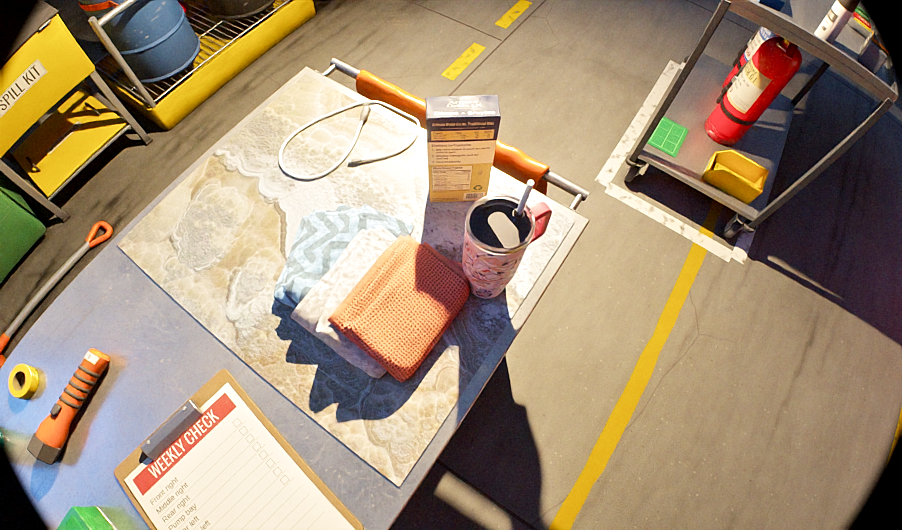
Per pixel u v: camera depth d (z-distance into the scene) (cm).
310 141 81.4
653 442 131.8
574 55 209.9
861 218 171.2
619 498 124.6
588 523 121.6
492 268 54.1
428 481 126.7
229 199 75.5
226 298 67.3
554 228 73.7
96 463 55.6
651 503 123.8
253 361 63.0
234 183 77.0
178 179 77.7
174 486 54.5
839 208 173.2
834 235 166.9
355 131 82.6
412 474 56.9
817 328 148.6
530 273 69.9
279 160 78.7
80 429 57.6
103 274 68.9
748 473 126.9
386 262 63.1
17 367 59.2
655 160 156.3
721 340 146.7
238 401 60.0
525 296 68.2
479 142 61.4
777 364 142.7
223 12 193.2
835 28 88.7
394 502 55.3
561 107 193.8
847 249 164.0
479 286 61.1
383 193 76.4
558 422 134.6
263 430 58.4
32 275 153.4
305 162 79.2
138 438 57.6
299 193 76.2
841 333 147.6
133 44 158.7
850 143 104.3
